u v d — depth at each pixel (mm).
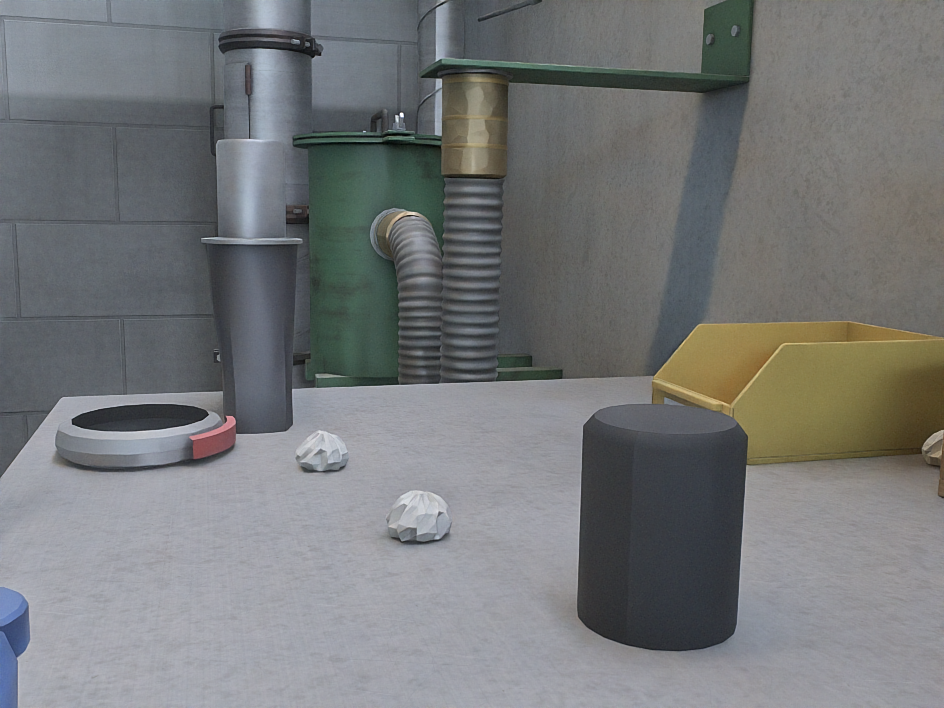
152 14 1929
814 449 588
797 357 575
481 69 865
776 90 887
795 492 522
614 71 890
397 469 556
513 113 1637
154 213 1987
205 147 1995
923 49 705
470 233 896
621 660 322
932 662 324
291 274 682
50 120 1907
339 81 2049
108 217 1964
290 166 1735
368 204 1310
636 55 1170
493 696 297
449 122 887
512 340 1676
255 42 1676
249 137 1711
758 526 463
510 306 1682
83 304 1976
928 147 703
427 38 1597
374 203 1309
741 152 947
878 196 757
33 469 545
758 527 462
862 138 773
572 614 358
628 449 324
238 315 660
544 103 1488
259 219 669
